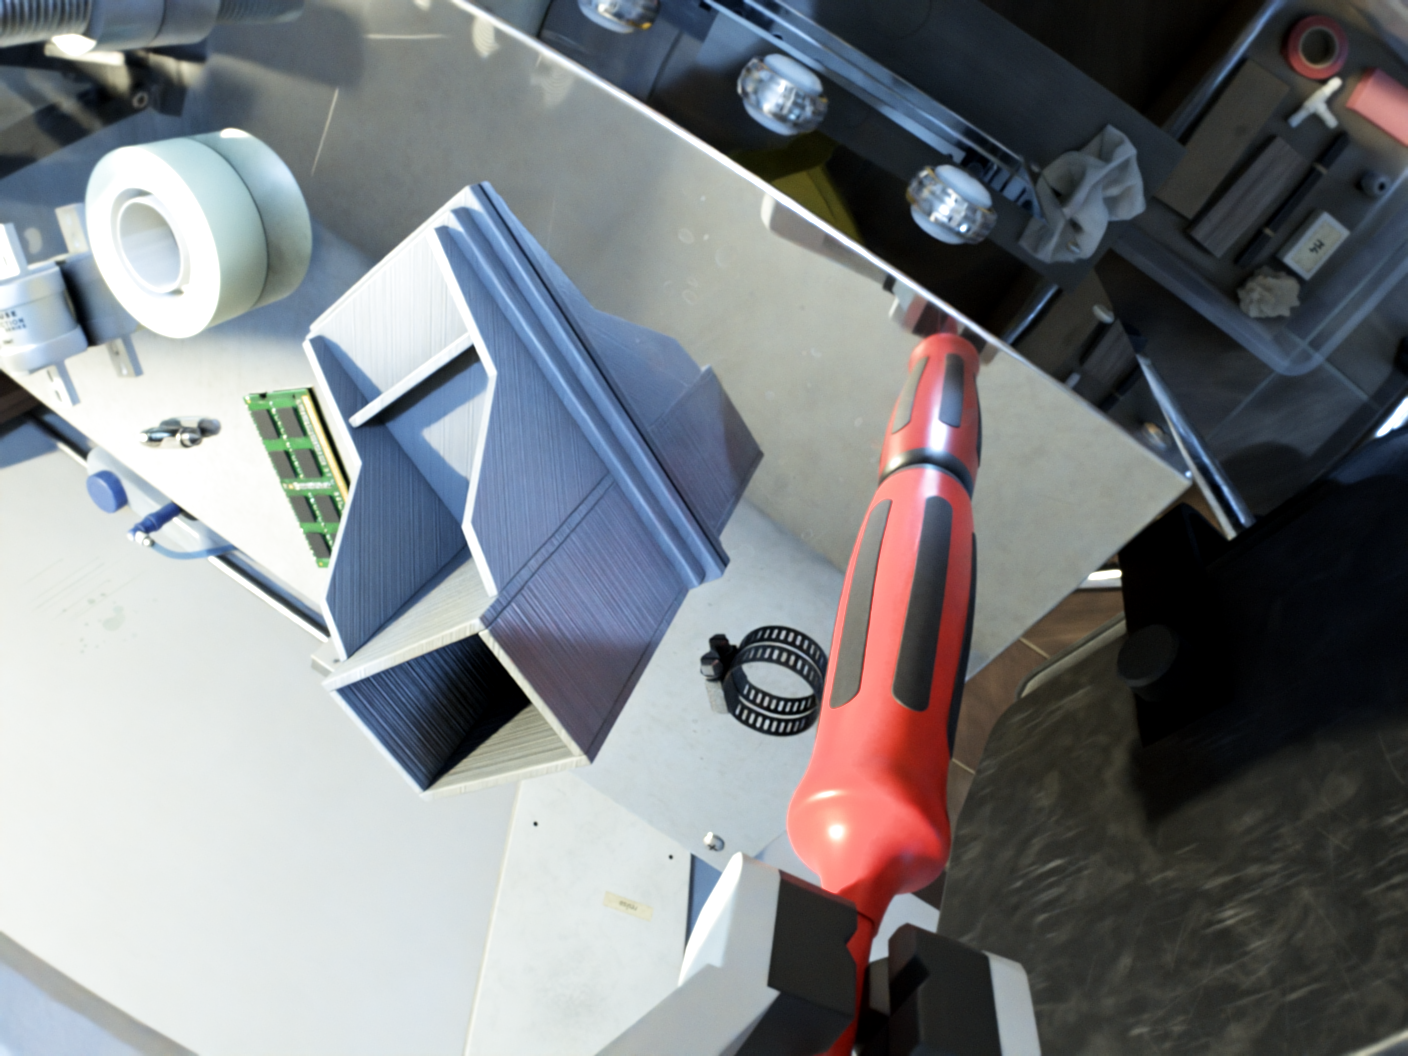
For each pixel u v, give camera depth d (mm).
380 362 214
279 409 249
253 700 1163
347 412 216
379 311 206
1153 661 481
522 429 185
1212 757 425
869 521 172
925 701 122
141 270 221
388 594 207
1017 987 83
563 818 1204
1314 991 273
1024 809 542
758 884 84
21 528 1152
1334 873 306
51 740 980
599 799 1248
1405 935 255
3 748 940
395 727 196
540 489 183
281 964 943
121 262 219
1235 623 495
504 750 191
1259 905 328
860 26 641
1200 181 718
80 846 915
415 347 208
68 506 1219
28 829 895
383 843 1113
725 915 81
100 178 205
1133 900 396
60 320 252
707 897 1295
